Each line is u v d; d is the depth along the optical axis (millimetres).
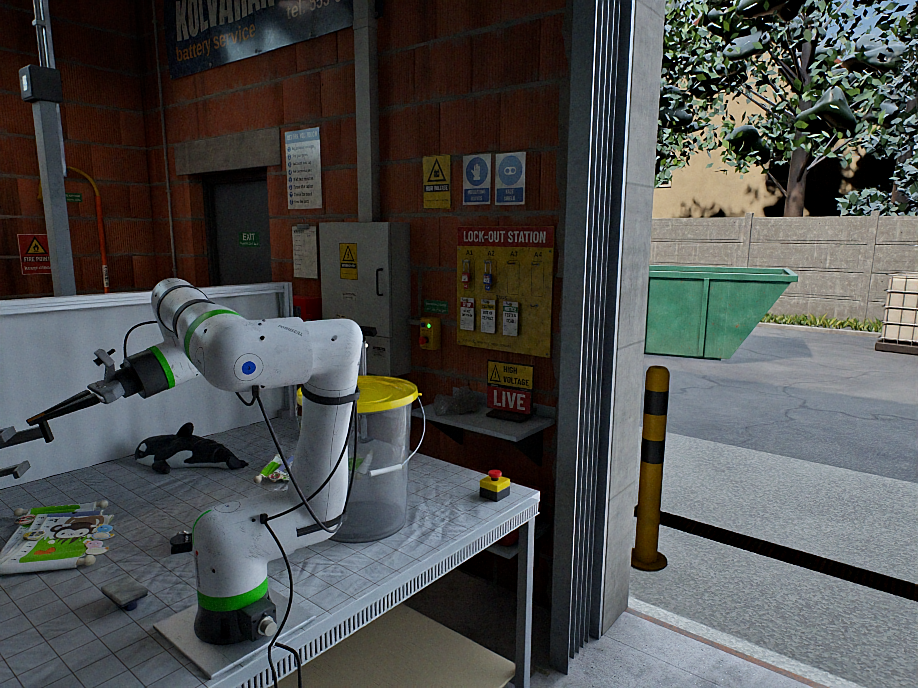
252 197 3962
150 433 2262
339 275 3091
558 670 2376
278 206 3566
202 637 1199
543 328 2550
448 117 2718
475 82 2604
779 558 3236
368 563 1503
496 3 2488
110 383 1303
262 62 3471
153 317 2221
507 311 2628
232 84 3678
